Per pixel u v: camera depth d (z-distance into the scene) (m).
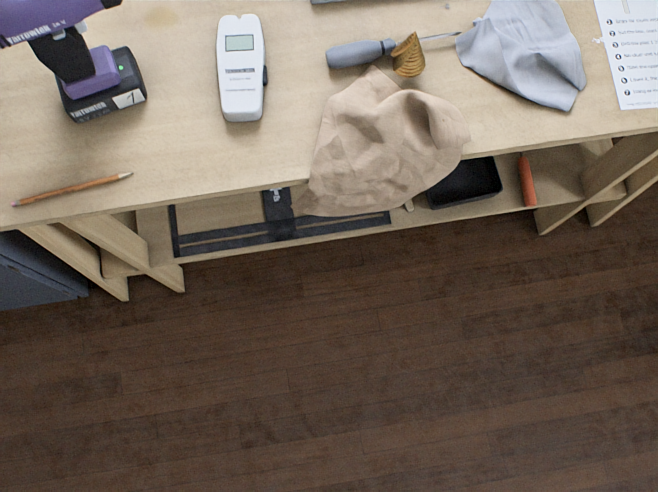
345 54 0.855
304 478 1.459
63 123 0.859
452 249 1.599
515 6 0.906
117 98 0.831
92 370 1.521
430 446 1.478
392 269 1.586
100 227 1.069
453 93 0.871
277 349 1.535
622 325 1.550
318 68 0.880
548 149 1.378
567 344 1.539
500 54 0.859
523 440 1.481
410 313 1.558
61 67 0.757
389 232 1.610
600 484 1.455
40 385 1.511
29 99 0.868
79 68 0.772
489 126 0.858
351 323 1.551
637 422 1.491
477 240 1.605
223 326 1.549
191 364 1.525
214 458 1.470
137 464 1.466
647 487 1.453
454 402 1.504
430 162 0.846
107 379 1.516
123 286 1.524
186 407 1.500
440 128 0.811
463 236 1.608
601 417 1.494
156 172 0.840
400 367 1.524
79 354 1.530
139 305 1.562
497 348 1.536
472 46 0.884
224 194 0.844
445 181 1.355
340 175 0.842
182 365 1.525
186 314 1.556
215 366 1.524
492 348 1.536
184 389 1.510
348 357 1.530
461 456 1.472
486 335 1.544
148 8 0.905
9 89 0.872
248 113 0.835
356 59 0.861
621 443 1.479
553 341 1.540
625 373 1.521
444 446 1.478
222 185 0.836
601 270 1.586
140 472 1.462
